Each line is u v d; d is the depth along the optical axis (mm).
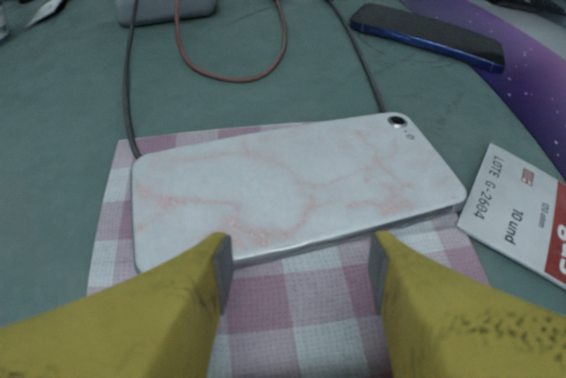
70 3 378
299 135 172
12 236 138
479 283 61
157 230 133
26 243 136
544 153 188
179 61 241
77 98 213
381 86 223
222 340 114
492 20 348
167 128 189
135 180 150
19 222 143
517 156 184
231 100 207
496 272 133
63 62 253
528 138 197
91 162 171
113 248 136
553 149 189
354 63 242
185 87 217
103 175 165
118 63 243
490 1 402
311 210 142
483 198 156
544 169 178
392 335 70
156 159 159
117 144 181
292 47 256
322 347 113
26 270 127
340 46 260
